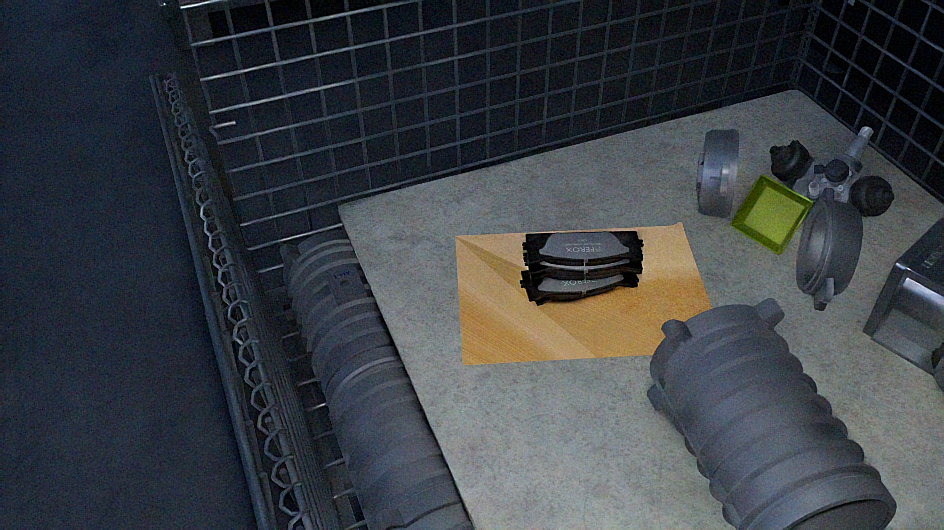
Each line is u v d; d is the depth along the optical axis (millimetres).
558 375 1020
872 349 1044
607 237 1074
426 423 994
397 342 1062
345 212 1246
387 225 1223
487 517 885
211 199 839
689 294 1109
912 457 932
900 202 1247
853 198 1119
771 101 1445
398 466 949
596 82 1317
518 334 1063
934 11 1702
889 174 1295
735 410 823
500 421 973
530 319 1082
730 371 847
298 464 690
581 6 1219
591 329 1067
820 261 1037
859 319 1080
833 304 1100
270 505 644
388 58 1150
